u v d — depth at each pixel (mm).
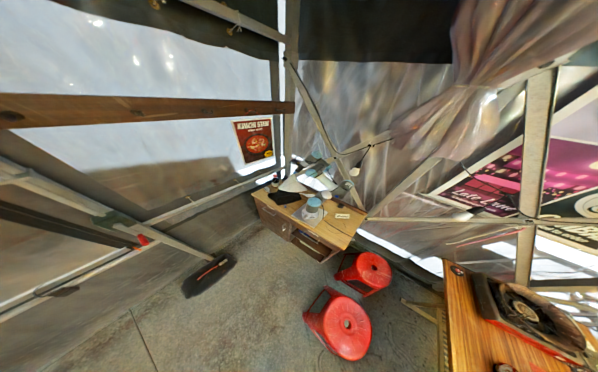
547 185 538
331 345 722
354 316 825
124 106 408
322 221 975
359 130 1068
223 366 854
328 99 2025
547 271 1622
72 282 603
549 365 583
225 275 1228
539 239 1074
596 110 395
